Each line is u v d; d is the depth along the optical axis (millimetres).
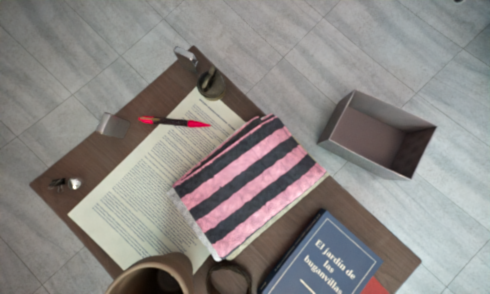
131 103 398
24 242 946
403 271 353
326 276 331
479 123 991
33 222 956
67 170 382
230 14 1084
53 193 377
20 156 996
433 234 929
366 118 995
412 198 949
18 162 992
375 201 949
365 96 876
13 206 967
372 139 981
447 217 938
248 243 350
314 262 333
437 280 906
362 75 1030
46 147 1000
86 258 933
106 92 1034
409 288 902
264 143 340
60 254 937
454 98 1008
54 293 918
